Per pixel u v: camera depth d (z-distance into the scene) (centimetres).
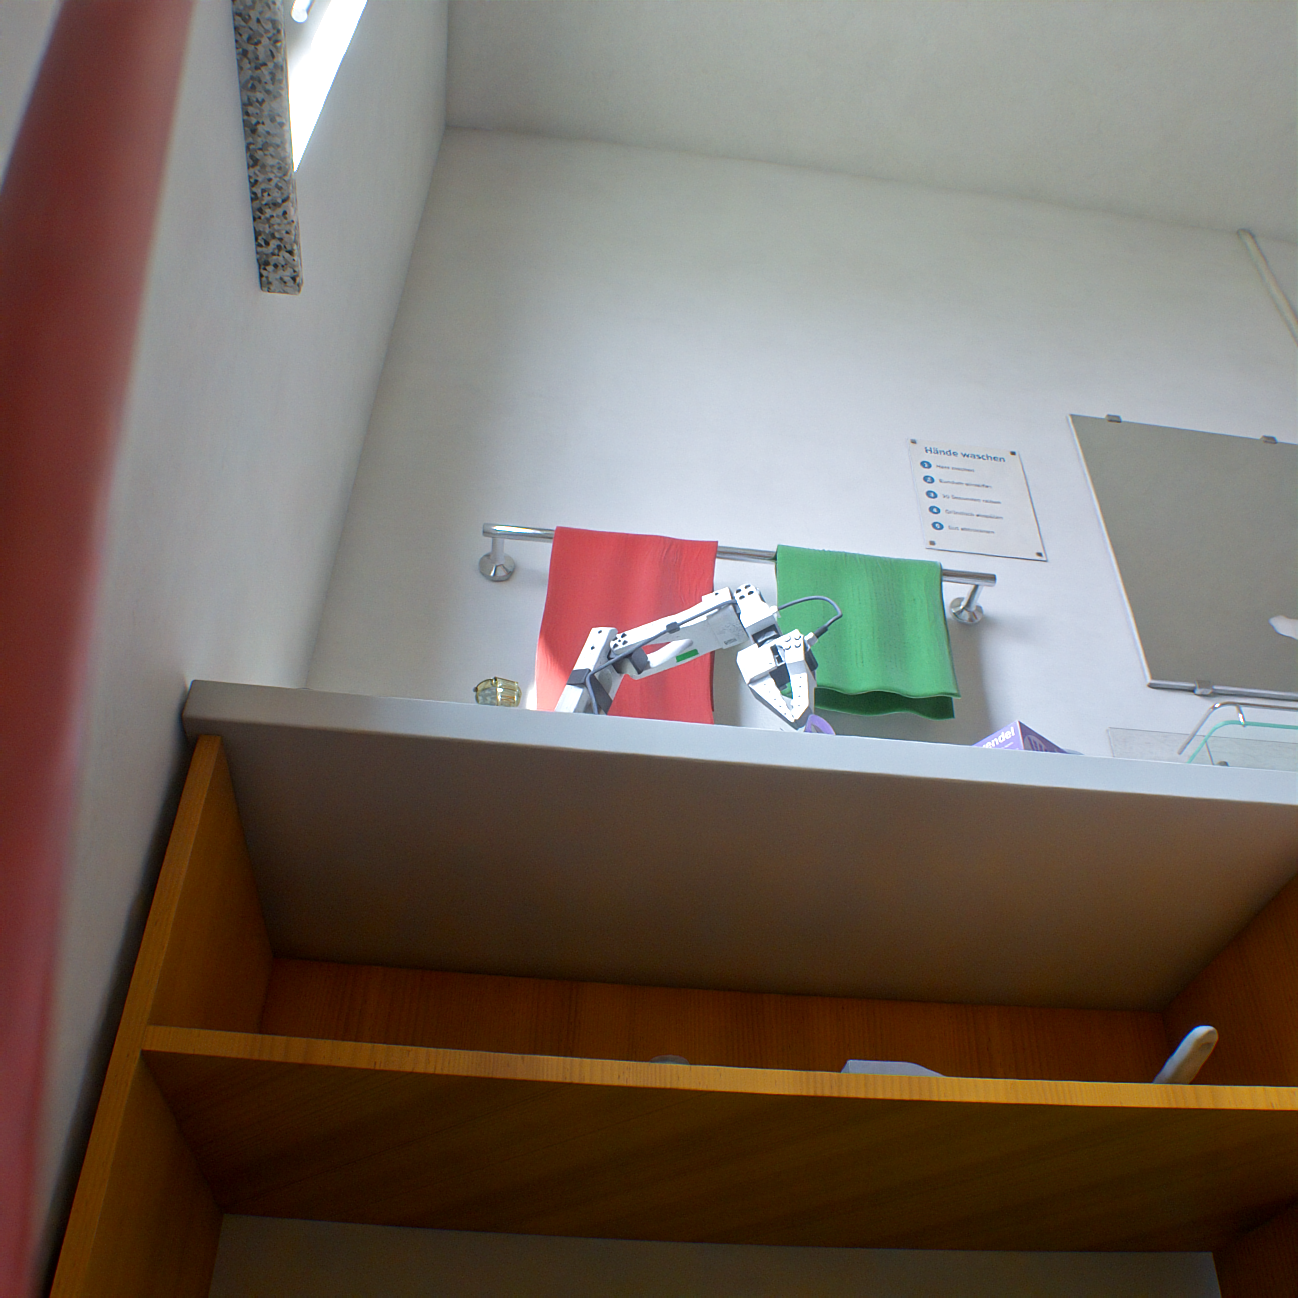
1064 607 178.0
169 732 96.4
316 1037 123.5
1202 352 224.9
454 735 99.8
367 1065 84.2
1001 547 183.7
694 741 102.4
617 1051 126.7
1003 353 215.7
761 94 236.2
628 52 230.2
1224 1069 122.7
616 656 130.9
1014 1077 130.0
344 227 148.5
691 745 102.1
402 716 100.3
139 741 89.0
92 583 13.6
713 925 121.9
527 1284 113.2
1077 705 166.6
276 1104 89.8
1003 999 134.4
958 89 234.5
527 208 225.5
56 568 13.0
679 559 163.4
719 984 131.7
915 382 206.9
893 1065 98.5
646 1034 128.3
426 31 199.4
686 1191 103.4
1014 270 233.6
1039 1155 96.8
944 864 113.2
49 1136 75.6
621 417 191.7
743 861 112.9
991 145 243.1
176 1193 94.4
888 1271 117.8
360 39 144.5
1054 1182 102.0
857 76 233.1
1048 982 131.3
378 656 157.1
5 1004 10.1
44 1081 10.3
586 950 126.1
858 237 233.4
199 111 87.4
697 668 152.3
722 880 115.5
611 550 162.2
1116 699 168.2
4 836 10.9
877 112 238.5
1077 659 171.9
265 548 124.4
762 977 130.4
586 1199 105.4
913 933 123.0
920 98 236.1
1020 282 231.1
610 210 228.4
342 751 100.9
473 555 169.9
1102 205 252.4
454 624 161.9
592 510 178.2
